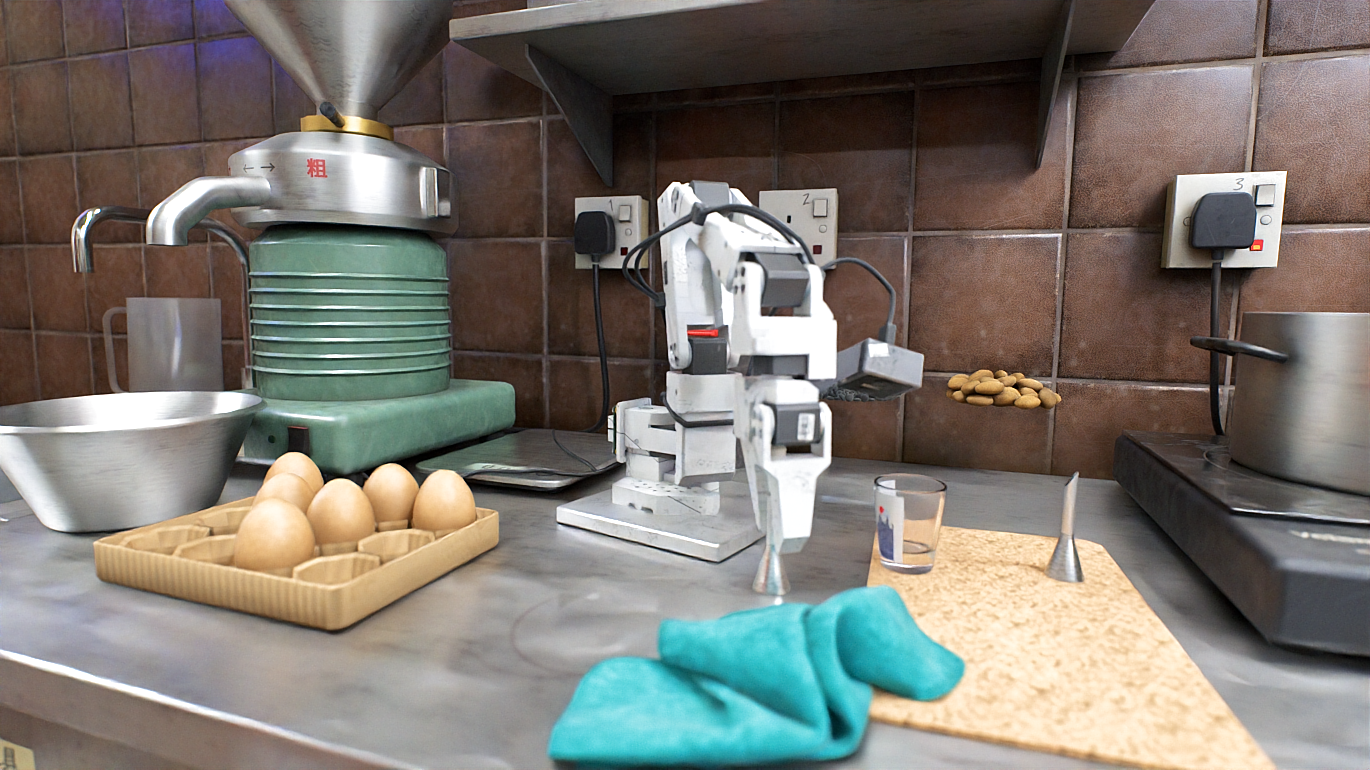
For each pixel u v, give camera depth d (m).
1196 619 0.414
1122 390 0.730
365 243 0.704
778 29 0.655
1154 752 0.284
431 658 0.357
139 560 0.426
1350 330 0.454
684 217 0.481
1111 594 0.438
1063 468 0.755
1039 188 0.737
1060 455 0.755
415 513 0.487
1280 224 0.643
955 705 0.316
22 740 0.391
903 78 0.770
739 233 0.443
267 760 0.298
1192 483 0.489
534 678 0.340
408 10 0.709
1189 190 0.662
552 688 0.332
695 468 0.543
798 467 0.415
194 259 1.146
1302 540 0.383
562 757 0.270
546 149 0.920
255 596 0.396
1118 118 0.708
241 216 0.697
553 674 0.344
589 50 0.718
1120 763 0.281
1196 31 0.681
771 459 0.417
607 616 0.407
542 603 0.423
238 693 0.323
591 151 0.834
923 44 0.689
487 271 0.966
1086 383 0.742
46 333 1.289
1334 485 0.465
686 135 0.856
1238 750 0.286
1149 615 0.410
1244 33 0.669
